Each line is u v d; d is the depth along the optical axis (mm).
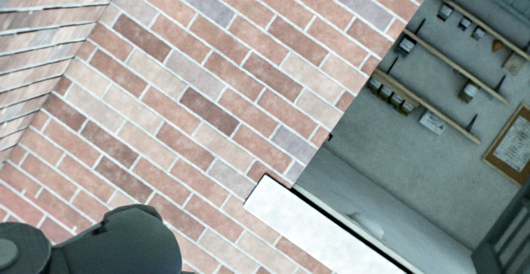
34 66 3755
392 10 4104
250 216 4232
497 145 7697
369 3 4109
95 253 180
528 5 7580
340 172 7316
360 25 4120
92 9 3988
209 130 4210
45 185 4289
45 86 4087
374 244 4305
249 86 4180
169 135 4226
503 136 7687
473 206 7764
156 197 4256
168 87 4207
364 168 7802
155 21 4185
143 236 183
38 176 4288
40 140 4272
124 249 181
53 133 4264
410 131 7747
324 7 4125
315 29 4136
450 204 7777
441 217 7792
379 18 4111
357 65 4137
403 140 7758
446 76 7686
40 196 4295
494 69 7653
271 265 4245
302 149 4187
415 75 7704
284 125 4184
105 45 4211
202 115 4207
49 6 3436
